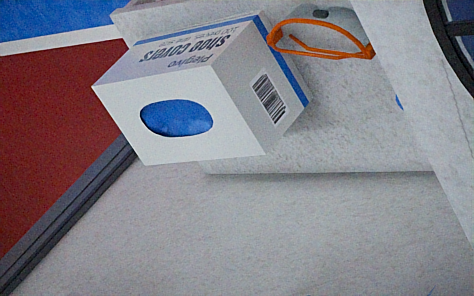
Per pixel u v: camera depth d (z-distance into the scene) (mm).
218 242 1618
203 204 1731
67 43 2464
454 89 600
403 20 589
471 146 621
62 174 2858
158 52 1548
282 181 1670
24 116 2778
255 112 1446
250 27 1450
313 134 1572
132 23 1643
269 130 1461
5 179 3057
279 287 1453
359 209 1509
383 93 1439
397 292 1327
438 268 1326
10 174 3021
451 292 1279
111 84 1551
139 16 1623
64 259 1808
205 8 1529
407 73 612
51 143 2788
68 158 2789
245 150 1474
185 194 1787
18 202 3102
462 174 639
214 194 1740
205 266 1582
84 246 1811
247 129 1442
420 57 599
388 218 1459
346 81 1464
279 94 1477
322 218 1536
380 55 615
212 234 1644
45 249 1850
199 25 1550
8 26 2548
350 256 1432
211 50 1440
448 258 1332
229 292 1500
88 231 1847
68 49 2478
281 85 1481
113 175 1951
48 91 2639
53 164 2851
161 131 1579
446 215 1403
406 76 614
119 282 1663
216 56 1412
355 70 1441
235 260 1557
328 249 1468
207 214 1700
